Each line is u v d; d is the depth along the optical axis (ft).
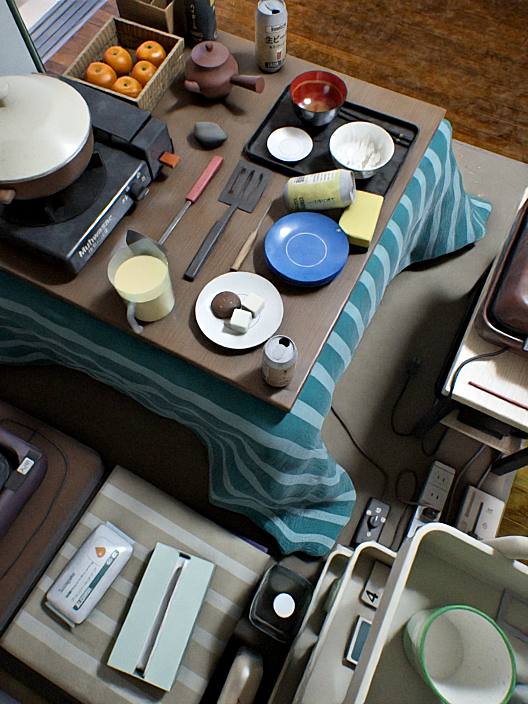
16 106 2.487
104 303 2.855
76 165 2.590
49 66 5.748
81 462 3.576
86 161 2.666
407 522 3.724
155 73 3.338
